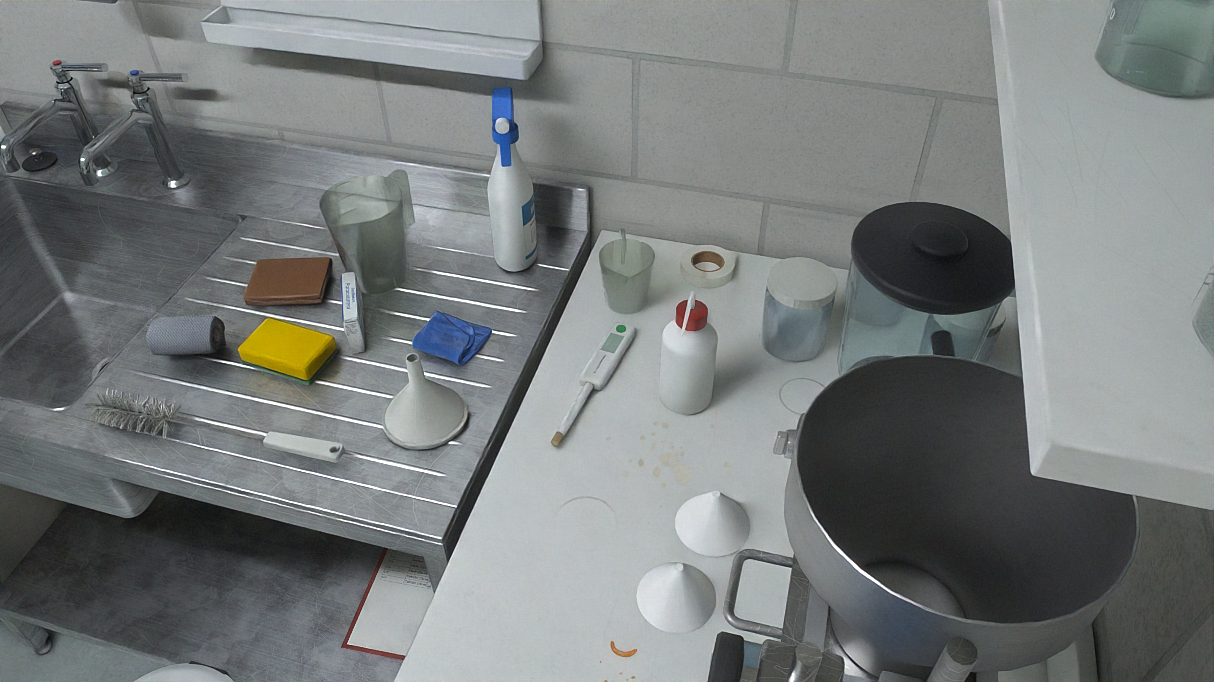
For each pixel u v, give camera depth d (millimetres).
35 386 1534
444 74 1307
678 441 1109
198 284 1328
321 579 1757
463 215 1450
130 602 1717
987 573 613
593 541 1005
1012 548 600
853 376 583
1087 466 300
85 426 1127
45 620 1687
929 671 587
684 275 1327
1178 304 346
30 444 1129
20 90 1556
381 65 1325
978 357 1124
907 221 822
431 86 1327
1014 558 597
